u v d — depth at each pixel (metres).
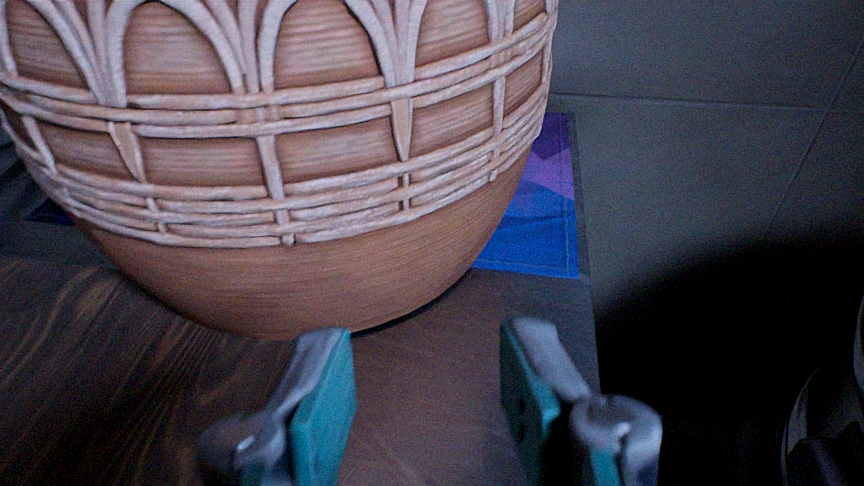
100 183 0.244
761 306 0.731
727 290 0.724
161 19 0.194
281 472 0.093
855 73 0.525
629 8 0.524
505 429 0.298
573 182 0.481
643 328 0.797
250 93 0.209
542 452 0.098
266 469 0.087
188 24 0.195
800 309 0.722
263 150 0.223
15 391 0.323
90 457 0.290
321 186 0.238
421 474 0.279
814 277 0.686
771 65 0.534
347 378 0.133
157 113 0.213
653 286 0.742
